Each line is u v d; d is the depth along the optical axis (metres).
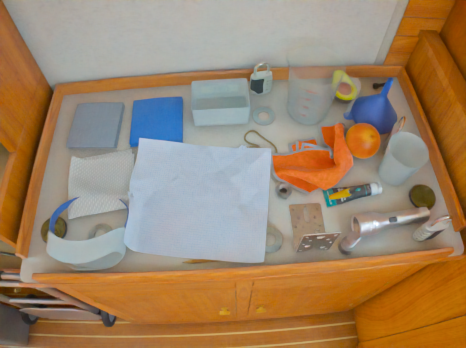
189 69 0.869
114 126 0.812
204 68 0.870
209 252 0.672
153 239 0.691
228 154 0.787
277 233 0.690
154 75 0.868
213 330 1.375
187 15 0.732
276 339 1.352
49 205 0.731
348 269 0.653
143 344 1.347
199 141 0.807
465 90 0.683
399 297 0.984
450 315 0.723
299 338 1.351
